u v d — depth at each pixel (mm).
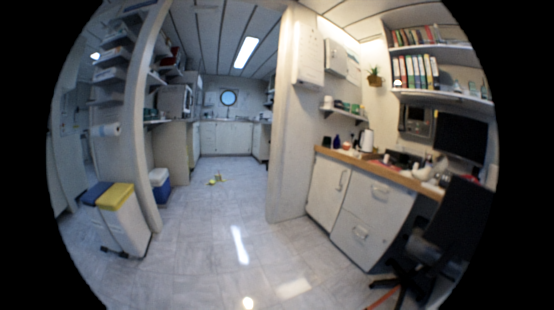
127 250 376
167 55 1043
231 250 803
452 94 253
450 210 150
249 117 3696
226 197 1515
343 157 831
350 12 651
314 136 1103
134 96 496
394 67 660
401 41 512
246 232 1017
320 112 1071
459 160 321
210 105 3121
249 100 3571
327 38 847
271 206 1092
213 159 2882
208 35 1245
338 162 906
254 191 1741
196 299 361
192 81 1715
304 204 1265
